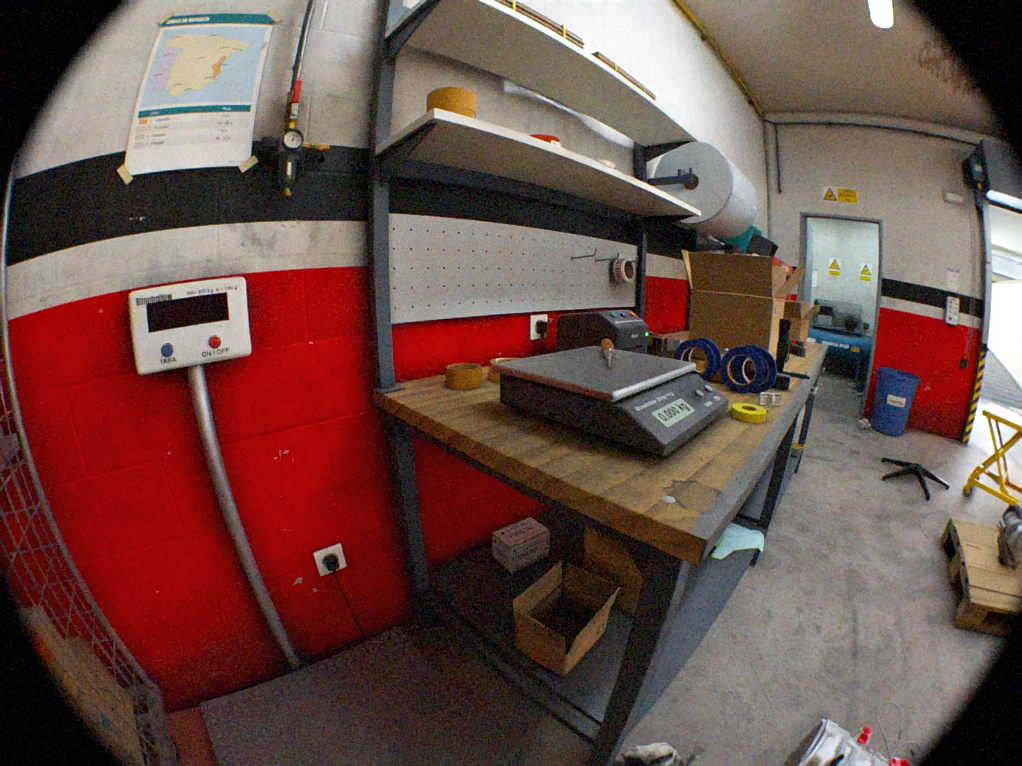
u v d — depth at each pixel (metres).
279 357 0.796
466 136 0.722
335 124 0.747
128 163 0.439
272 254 0.735
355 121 0.777
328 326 0.865
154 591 0.605
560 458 0.595
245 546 0.739
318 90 0.689
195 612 0.686
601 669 0.839
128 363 0.548
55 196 0.324
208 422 0.655
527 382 0.746
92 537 0.488
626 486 0.508
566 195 1.333
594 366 0.773
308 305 0.820
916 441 2.434
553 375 0.697
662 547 0.426
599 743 0.621
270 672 0.845
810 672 0.832
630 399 0.637
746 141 2.815
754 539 1.306
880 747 0.426
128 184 0.458
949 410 2.373
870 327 4.568
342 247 0.846
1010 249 2.256
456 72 0.917
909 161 2.172
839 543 1.440
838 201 2.941
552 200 1.290
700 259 1.240
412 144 0.705
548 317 1.391
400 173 0.899
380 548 1.078
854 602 1.061
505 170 0.994
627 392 0.622
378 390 0.938
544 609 0.985
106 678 0.378
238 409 0.746
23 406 0.347
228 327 0.633
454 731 0.733
